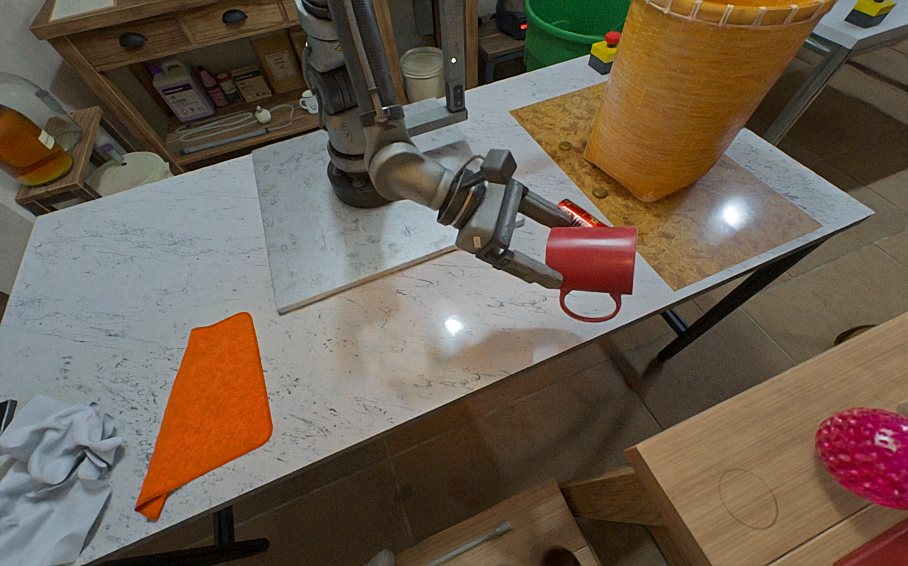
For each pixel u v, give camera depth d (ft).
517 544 2.286
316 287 2.038
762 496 1.135
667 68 1.696
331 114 1.980
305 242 2.230
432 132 2.767
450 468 3.863
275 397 1.759
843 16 3.680
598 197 2.340
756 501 1.129
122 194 2.679
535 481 3.746
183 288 2.162
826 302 4.636
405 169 1.200
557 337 1.837
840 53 3.605
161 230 2.445
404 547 3.511
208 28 4.827
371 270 2.080
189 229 2.433
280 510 3.749
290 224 2.324
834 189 2.263
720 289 4.835
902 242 5.061
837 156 6.072
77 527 1.454
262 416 1.706
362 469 3.921
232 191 2.619
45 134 3.847
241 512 3.762
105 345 1.980
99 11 4.286
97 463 1.554
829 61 3.726
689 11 1.499
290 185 2.533
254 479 1.566
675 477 1.178
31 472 1.462
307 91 6.395
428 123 2.365
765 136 4.497
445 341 1.865
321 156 2.691
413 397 1.717
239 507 3.788
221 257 2.277
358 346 1.880
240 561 3.532
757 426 1.245
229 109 6.809
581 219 2.041
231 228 2.413
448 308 1.971
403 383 1.757
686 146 1.941
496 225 1.261
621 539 3.438
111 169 5.001
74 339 2.014
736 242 2.086
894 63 7.451
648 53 1.727
